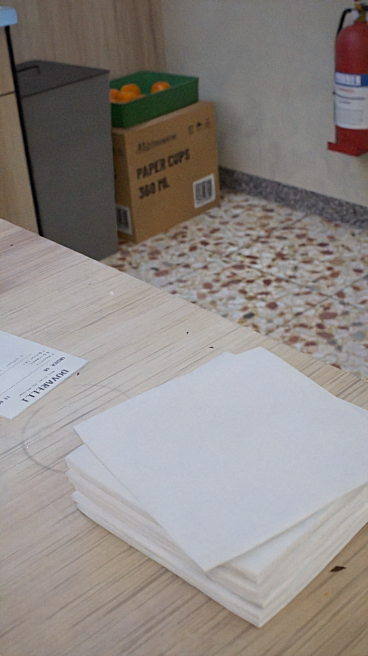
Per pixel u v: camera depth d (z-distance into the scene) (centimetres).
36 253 66.8
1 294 60.8
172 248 281.8
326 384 47.5
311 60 269.6
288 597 33.6
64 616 34.1
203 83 312.8
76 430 39.5
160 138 279.0
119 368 50.7
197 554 31.9
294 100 282.4
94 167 260.6
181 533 33.0
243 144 310.3
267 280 255.7
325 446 37.0
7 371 51.2
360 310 235.0
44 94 236.5
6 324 56.8
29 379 50.2
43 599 35.0
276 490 34.7
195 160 295.1
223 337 52.9
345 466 35.7
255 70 290.1
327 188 287.8
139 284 60.4
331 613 33.1
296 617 33.1
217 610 33.8
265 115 295.6
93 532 38.5
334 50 260.9
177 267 268.7
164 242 286.7
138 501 35.0
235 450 37.2
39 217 233.5
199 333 53.6
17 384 49.8
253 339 52.4
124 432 39.0
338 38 240.2
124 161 272.7
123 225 287.9
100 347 53.1
